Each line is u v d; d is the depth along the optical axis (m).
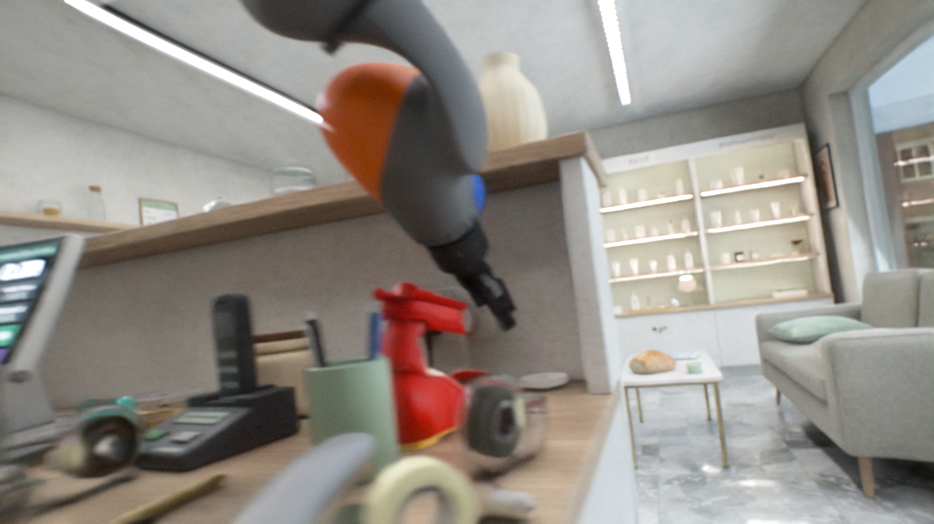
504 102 0.743
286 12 0.409
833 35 3.525
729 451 2.490
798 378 2.306
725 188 4.366
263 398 0.579
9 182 3.110
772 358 2.855
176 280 1.048
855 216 3.768
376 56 3.139
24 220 2.986
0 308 0.702
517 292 0.810
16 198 3.121
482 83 0.775
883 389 1.795
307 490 0.252
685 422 3.096
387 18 0.426
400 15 0.432
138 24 2.496
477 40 3.084
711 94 4.438
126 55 2.786
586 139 0.652
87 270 1.140
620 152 4.962
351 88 0.486
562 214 0.789
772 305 4.160
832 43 3.638
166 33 2.620
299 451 0.533
